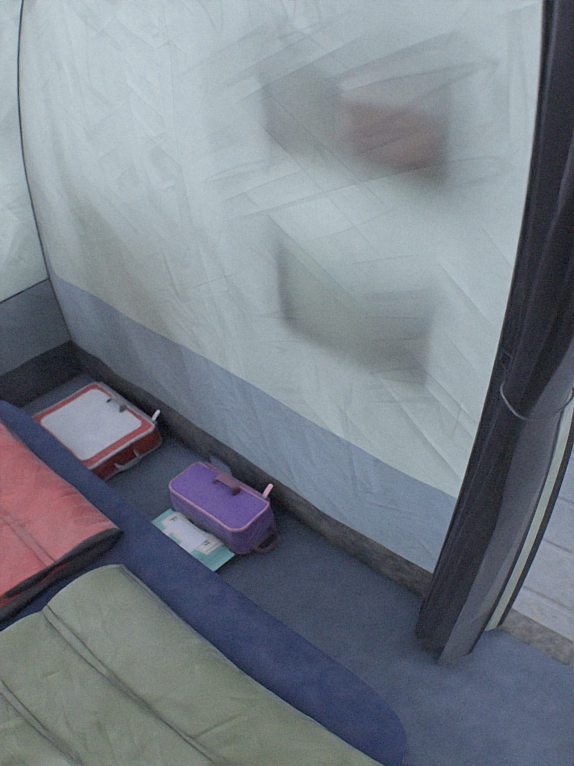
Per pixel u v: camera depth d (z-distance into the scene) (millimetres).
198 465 1327
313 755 705
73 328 1608
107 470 1424
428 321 718
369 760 713
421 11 470
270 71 639
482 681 995
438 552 1008
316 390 963
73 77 897
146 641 861
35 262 1465
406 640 1087
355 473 1028
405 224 654
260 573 1233
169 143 849
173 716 762
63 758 692
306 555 1264
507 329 617
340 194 692
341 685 853
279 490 1293
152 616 909
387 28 506
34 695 775
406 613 1136
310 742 726
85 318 1483
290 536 1305
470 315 667
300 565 1245
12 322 1517
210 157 805
